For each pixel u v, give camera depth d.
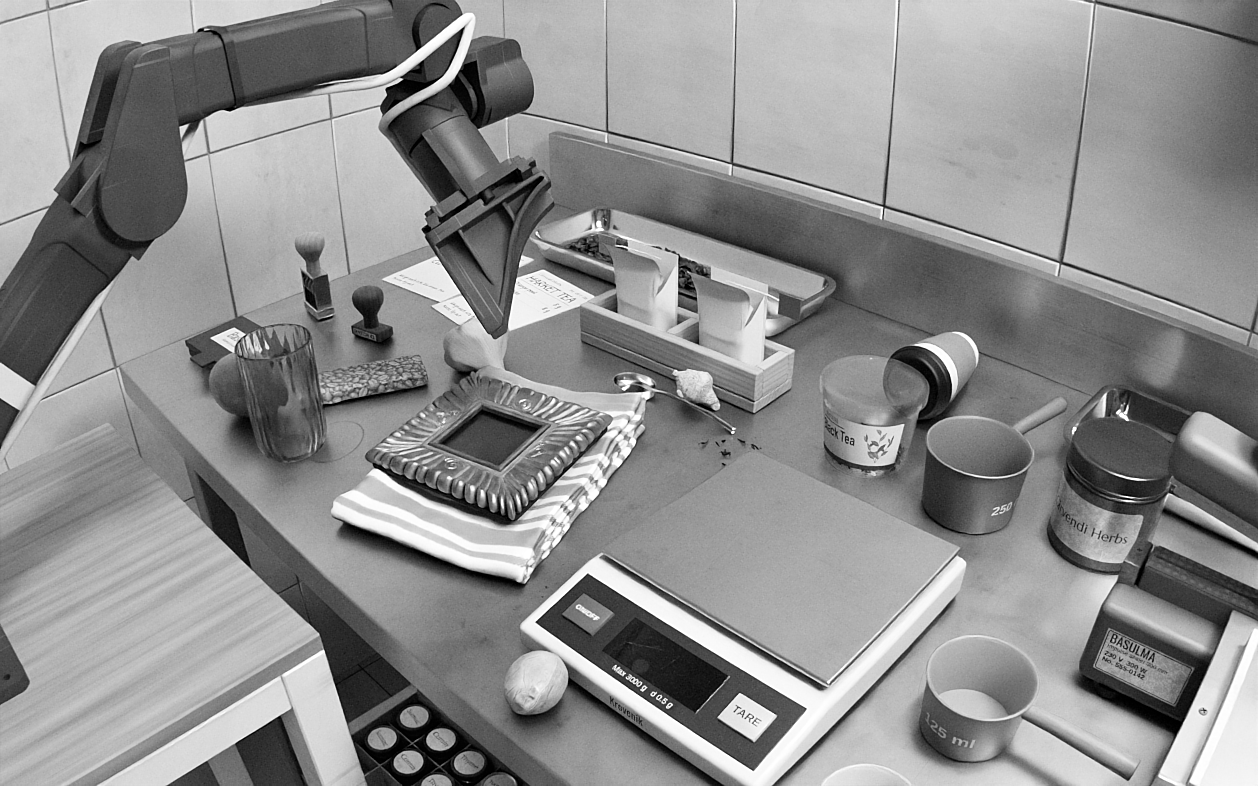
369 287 0.949
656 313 0.908
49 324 0.549
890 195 0.970
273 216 1.334
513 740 0.532
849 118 0.969
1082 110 0.788
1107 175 0.792
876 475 0.760
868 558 0.602
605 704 0.557
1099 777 0.484
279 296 1.388
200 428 0.822
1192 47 0.686
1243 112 0.674
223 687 0.554
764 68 1.019
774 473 0.686
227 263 1.303
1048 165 0.832
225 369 0.806
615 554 0.610
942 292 0.946
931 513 0.706
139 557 0.660
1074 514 0.642
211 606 0.619
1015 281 0.882
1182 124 0.721
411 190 1.503
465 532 0.682
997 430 0.722
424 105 0.716
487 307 0.715
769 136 1.051
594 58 1.191
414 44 0.676
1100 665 0.530
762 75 1.025
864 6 0.903
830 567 0.596
